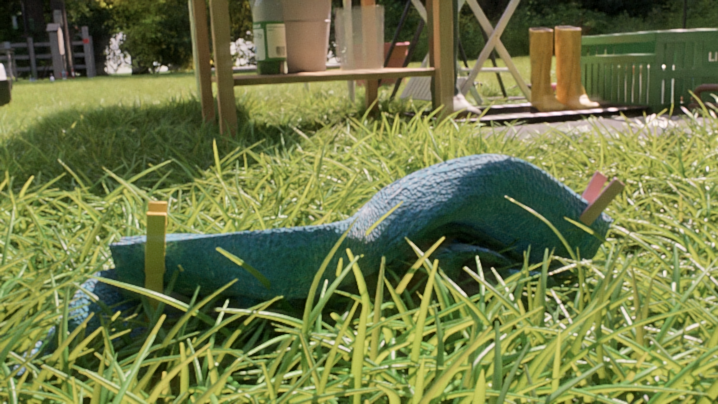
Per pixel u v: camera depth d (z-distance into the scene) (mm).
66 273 489
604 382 300
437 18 1475
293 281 411
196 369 325
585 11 21499
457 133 1023
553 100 1942
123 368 338
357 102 2215
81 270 528
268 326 435
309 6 1673
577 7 25879
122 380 299
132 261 410
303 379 253
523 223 491
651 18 21089
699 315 317
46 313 383
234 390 332
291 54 1695
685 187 669
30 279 514
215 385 229
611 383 309
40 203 790
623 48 2124
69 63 16188
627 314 375
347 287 465
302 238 411
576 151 900
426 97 2252
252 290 413
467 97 2756
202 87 1875
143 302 407
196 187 831
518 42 19373
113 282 369
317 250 415
